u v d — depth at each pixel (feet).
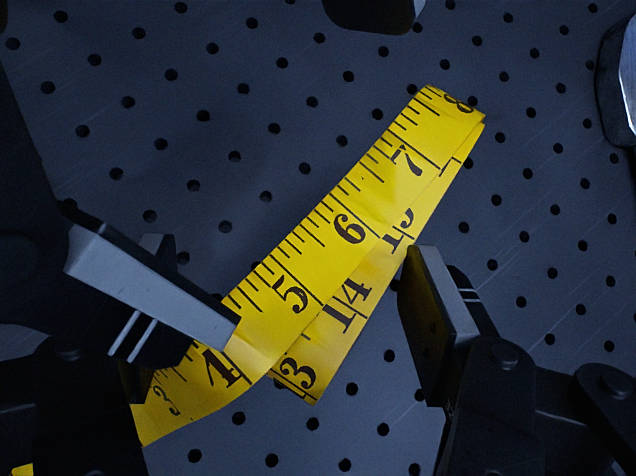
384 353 0.819
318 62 0.813
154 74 0.761
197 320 0.229
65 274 0.176
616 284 0.870
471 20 0.875
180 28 0.777
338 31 0.826
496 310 0.823
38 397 0.239
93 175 0.728
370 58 0.831
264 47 0.799
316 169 0.792
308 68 0.809
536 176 0.865
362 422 0.761
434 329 0.338
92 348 0.198
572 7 0.917
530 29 0.896
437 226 0.820
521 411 0.257
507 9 0.891
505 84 0.874
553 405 0.284
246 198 0.766
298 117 0.796
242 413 0.767
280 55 0.802
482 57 0.871
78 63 0.742
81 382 0.249
